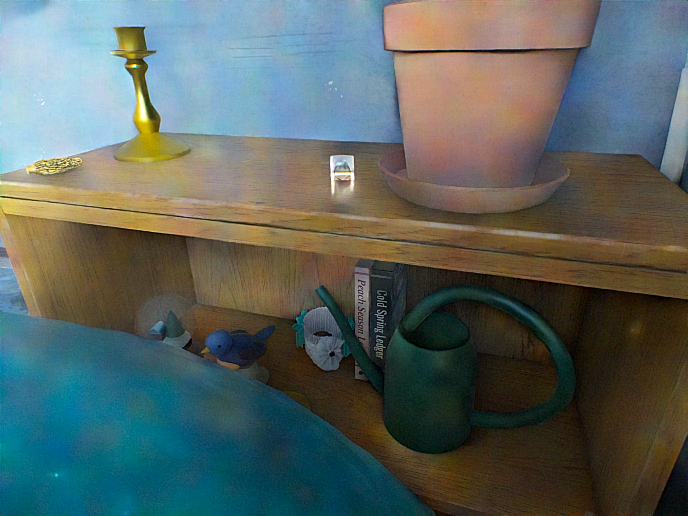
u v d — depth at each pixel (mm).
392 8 318
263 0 582
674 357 326
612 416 441
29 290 511
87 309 587
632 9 468
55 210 444
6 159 851
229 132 677
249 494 96
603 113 514
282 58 605
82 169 488
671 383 325
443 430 489
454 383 466
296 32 586
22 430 85
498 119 314
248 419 130
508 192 320
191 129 696
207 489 92
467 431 513
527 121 319
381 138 608
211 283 789
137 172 472
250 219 374
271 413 144
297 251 703
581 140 533
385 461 500
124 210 417
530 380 615
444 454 507
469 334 485
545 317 618
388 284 545
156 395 117
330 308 548
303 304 743
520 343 646
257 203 372
